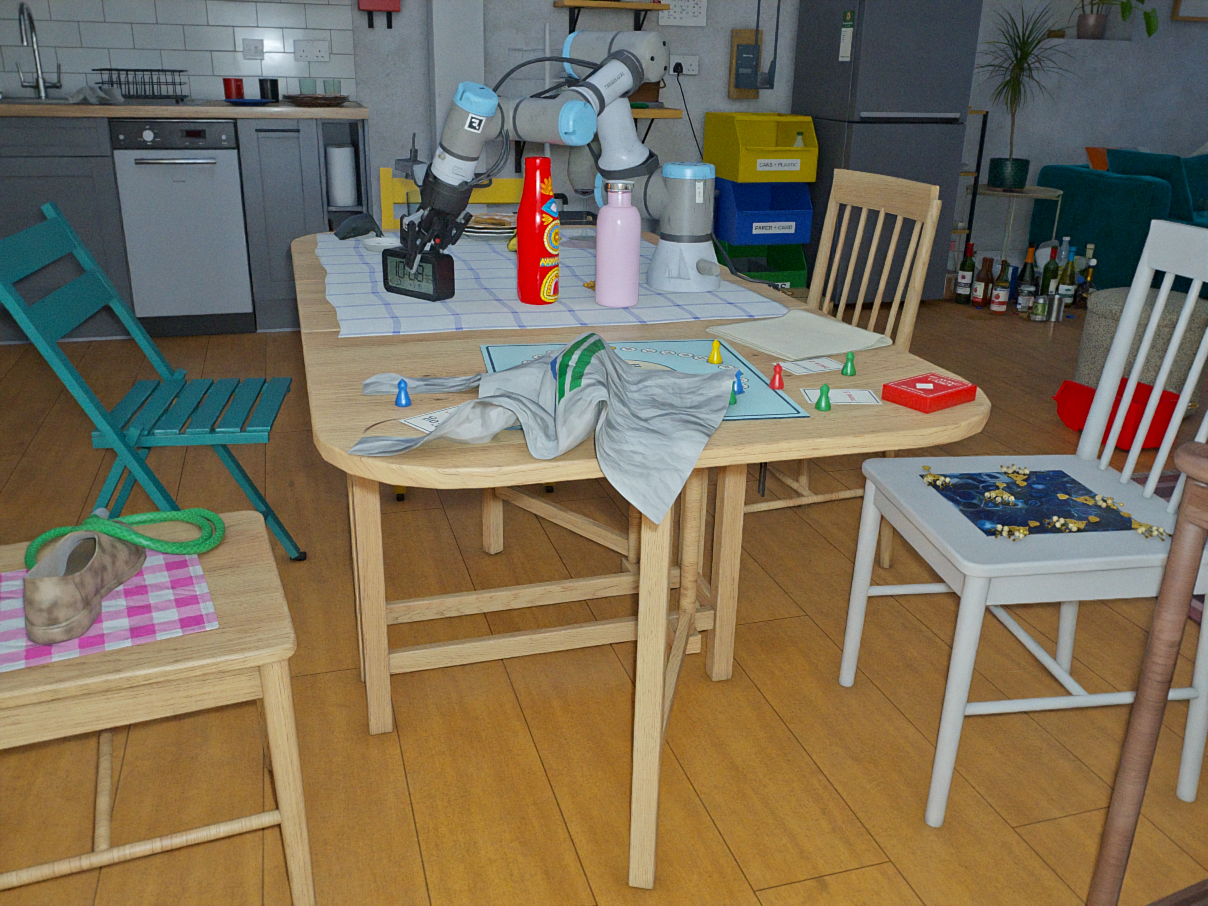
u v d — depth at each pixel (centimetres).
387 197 286.3
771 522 268.2
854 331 148.2
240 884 147.2
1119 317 347.6
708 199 174.3
